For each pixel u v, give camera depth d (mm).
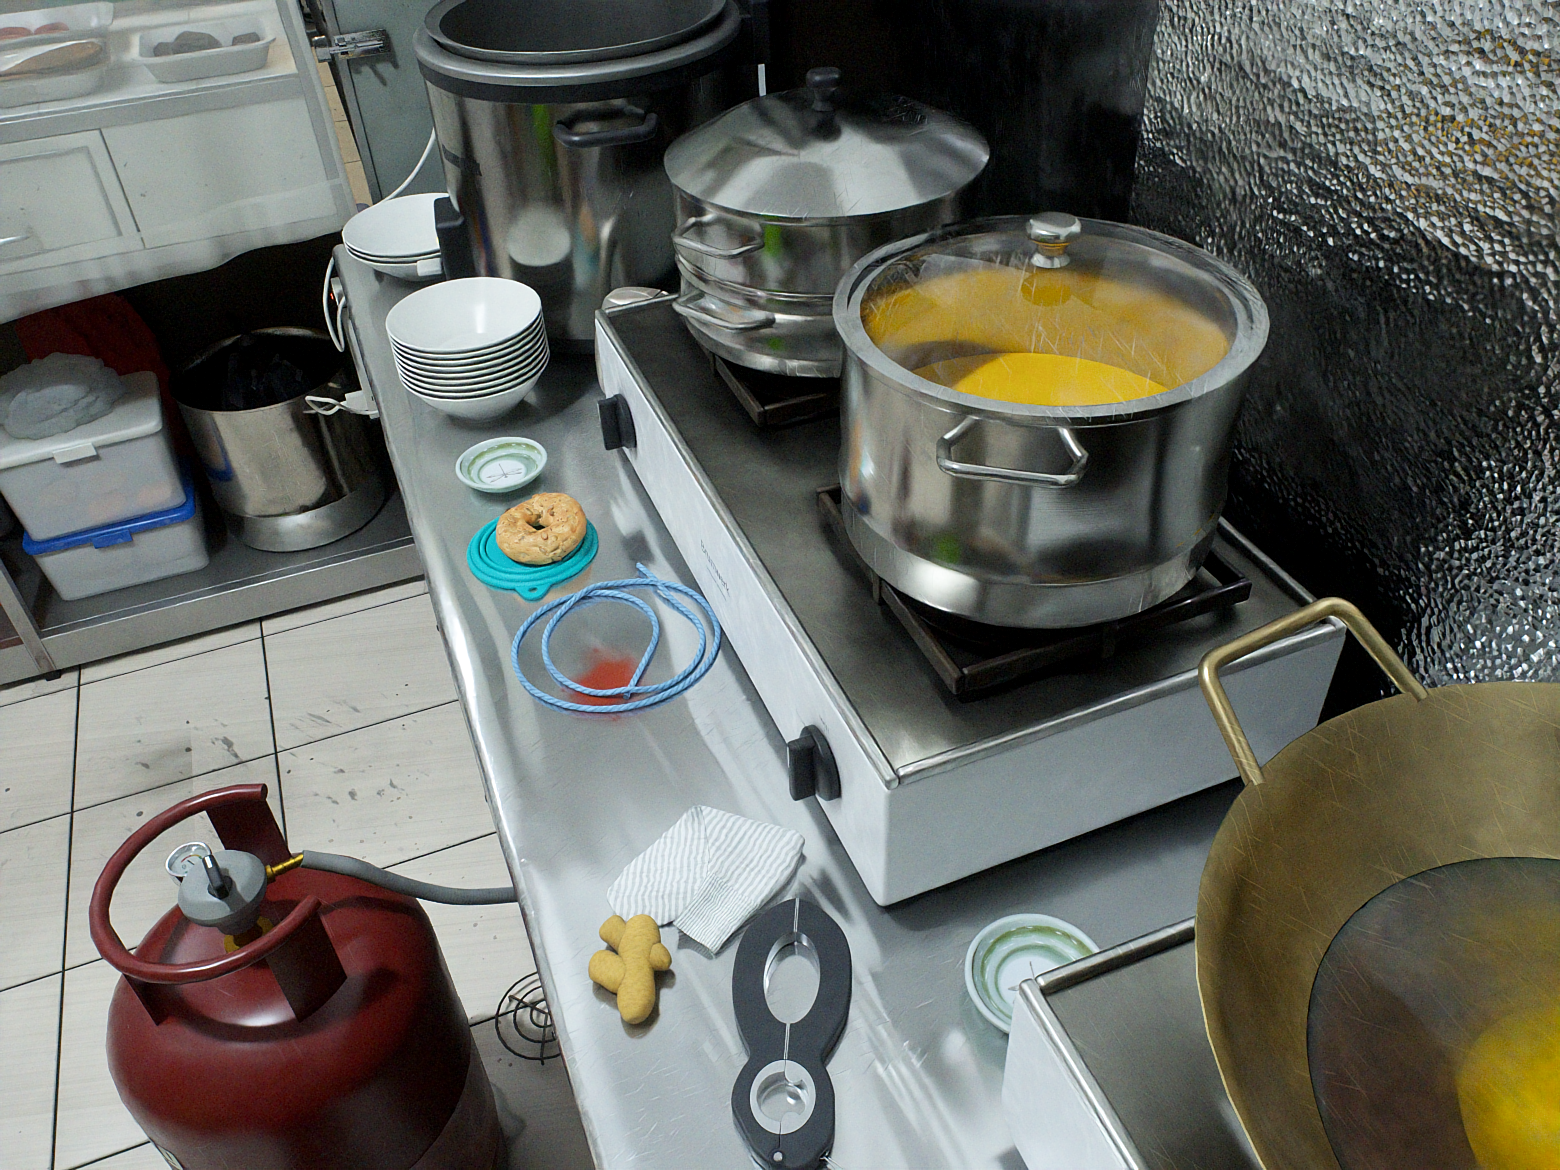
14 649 2075
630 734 1047
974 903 904
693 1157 770
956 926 890
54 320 2115
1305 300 891
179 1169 1129
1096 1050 647
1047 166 1157
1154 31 967
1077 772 855
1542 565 762
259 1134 1064
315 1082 1073
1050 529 772
